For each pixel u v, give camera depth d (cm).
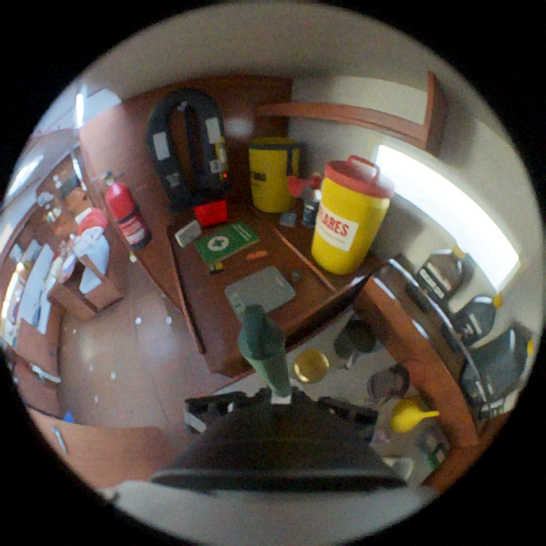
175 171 52.3
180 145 50.1
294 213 74.0
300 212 74.6
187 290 49.5
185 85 30.3
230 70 28.7
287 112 41.0
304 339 46.9
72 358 94.9
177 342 129.3
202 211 61.1
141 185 52.1
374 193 29.4
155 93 26.6
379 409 33.1
